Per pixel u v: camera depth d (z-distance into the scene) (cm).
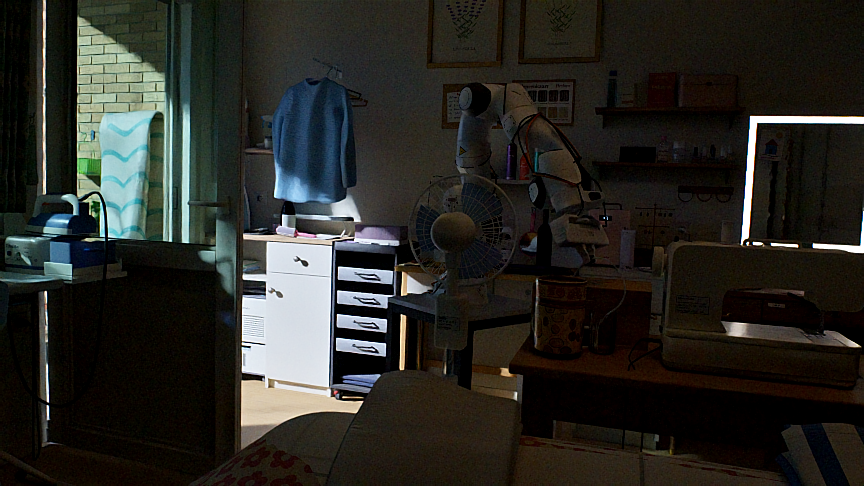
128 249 234.6
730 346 131.2
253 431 277.6
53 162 243.7
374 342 311.8
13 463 200.0
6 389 234.0
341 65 347.4
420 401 111.7
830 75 274.5
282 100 328.1
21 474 221.0
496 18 318.4
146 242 234.4
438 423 107.3
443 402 113.5
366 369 336.0
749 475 101.4
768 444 125.0
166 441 237.8
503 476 96.4
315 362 326.7
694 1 289.9
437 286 204.8
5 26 206.5
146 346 239.4
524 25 313.3
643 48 298.3
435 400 113.1
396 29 336.6
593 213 285.4
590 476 101.5
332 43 348.8
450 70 328.7
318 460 110.7
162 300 235.5
